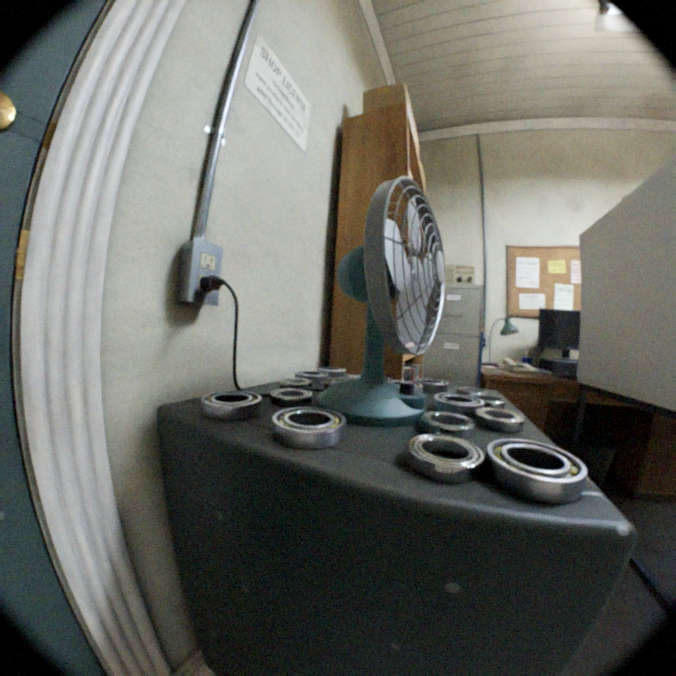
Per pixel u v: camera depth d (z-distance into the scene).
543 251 1.757
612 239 0.750
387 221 0.293
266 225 0.568
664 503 0.842
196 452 0.276
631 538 0.097
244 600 0.254
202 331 0.434
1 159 0.142
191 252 0.361
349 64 0.914
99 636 0.202
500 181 1.889
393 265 0.262
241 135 0.453
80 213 0.221
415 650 0.156
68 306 0.225
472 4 0.889
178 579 0.361
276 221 0.600
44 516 0.194
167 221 0.346
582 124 1.484
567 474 0.160
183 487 0.297
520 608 0.123
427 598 0.155
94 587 0.218
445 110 1.807
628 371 0.666
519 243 1.853
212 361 0.459
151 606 0.300
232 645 0.281
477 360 1.438
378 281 0.263
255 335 0.568
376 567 0.175
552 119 1.576
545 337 1.565
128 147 0.265
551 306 1.745
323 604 0.198
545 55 1.069
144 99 0.263
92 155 0.218
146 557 0.312
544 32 0.920
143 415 0.334
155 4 0.208
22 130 0.150
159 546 0.337
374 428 0.311
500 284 1.939
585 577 0.106
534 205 1.774
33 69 0.135
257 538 0.234
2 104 0.121
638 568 0.424
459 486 0.177
